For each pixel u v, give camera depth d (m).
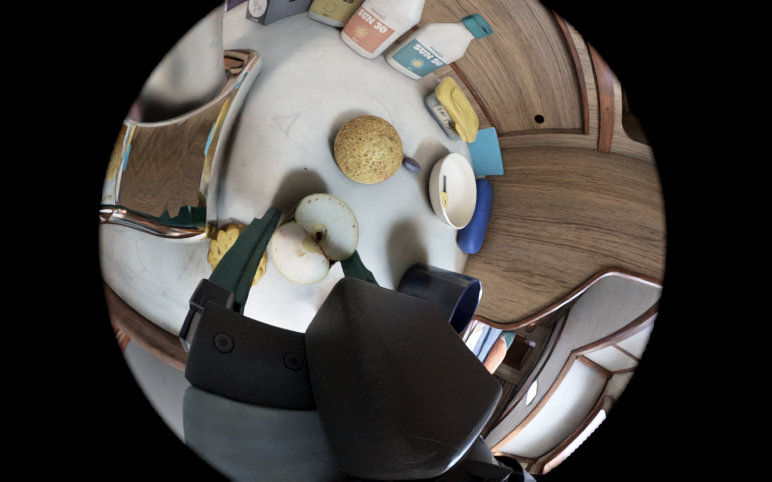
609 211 0.084
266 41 0.054
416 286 0.191
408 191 0.201
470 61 0.144
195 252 0.079
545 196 0.211
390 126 0.134
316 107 0.120
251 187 0.105
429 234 0.237
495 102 0.206
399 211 0.198
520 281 0.223
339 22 0.078
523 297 0.209
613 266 0.069
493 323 0.233
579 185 0.145
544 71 0.070
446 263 0.277
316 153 0.132
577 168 0.146
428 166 0.216
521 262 0.232
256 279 0.114
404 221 0.205
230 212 0.097
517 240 0.248
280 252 0.100
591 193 0.121
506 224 0.274
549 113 0.140
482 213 0.262
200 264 0.082
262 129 0.098
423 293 0.179
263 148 0.103
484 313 0.258
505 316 0.223
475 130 0.209
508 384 1.060
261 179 0.109
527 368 1.005
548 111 0.138
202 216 0.065
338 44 0.103
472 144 0.268
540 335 1.077
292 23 0.054
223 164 0.085
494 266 0.274
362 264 0.128
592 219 0.121
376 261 0.190
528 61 0.075
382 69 0.146
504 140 0.279
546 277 0.184
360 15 0.060
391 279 0.208
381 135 0.128
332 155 0.141
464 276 0.171
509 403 0.785
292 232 0.103
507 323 0.216
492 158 0.252
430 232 0.238
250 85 0.069
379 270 0.195
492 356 1.042
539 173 0.225
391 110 0.167
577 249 0.144
